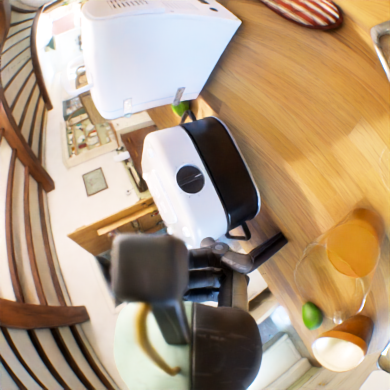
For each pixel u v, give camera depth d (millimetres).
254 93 318
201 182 332
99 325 1984
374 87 111
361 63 107
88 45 186
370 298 198
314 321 323
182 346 62
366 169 183
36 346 769
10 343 399
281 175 352
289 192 349
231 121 418
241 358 65
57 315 1311
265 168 387
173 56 275
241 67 309
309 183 296
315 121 235
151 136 333
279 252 448
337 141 214
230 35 257
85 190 3050
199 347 62
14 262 1158
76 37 5165
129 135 3242
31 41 1903
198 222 315
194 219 314
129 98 342
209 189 330
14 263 1151
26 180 2078
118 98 326
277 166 353
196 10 192
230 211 342
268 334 2744
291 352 1955
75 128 3833
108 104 330
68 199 2911
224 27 231
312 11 98
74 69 6300
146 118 3504
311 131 250
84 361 1365
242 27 244
